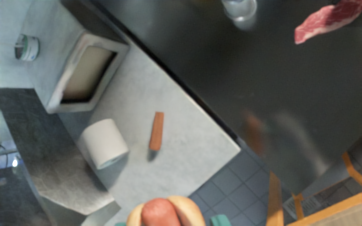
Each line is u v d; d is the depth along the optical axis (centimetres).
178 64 39.6
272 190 54.5
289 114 32.2
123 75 45.1
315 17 27.9
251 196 124.9
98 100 47.7
